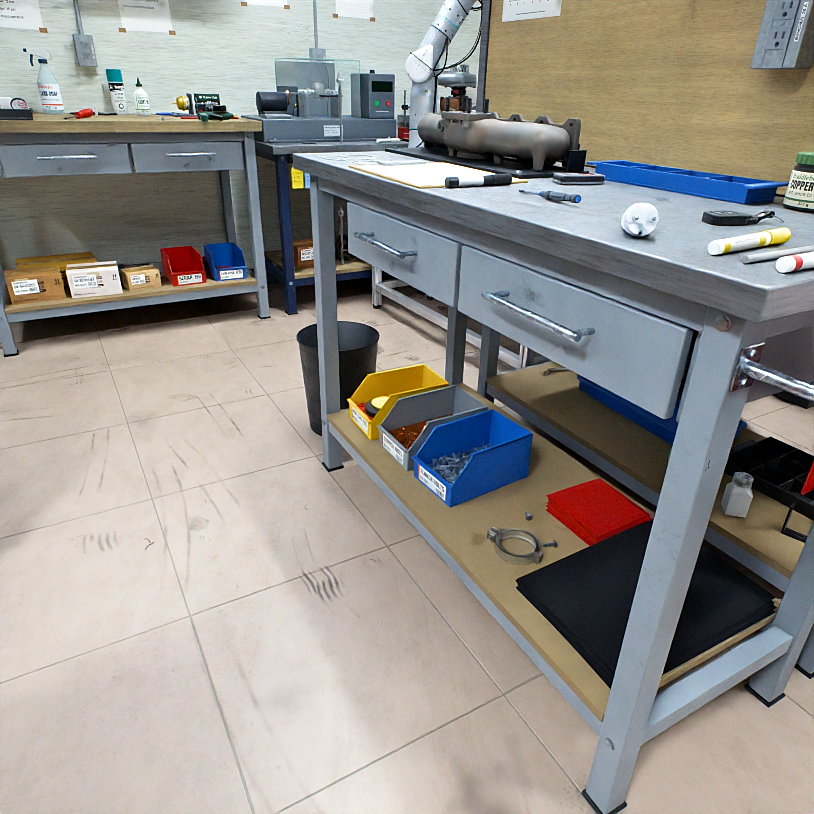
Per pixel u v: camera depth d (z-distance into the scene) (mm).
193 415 2186
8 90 2703
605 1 1286
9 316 2552
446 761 1089
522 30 1507
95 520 1657
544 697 1207
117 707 1168
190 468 1888
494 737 1131
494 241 950
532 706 1189
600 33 1313
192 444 2012
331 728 1139
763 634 1128
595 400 1917
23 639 1304
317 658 1276
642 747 1121
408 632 1341
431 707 1182
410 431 1640
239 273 2988
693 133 1176
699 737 1142
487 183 1091
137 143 2520
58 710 1161
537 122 1307
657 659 855
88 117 2577
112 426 2107
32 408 2205
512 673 1254
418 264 1160
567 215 861
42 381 2401
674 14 1161
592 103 1368
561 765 1088
